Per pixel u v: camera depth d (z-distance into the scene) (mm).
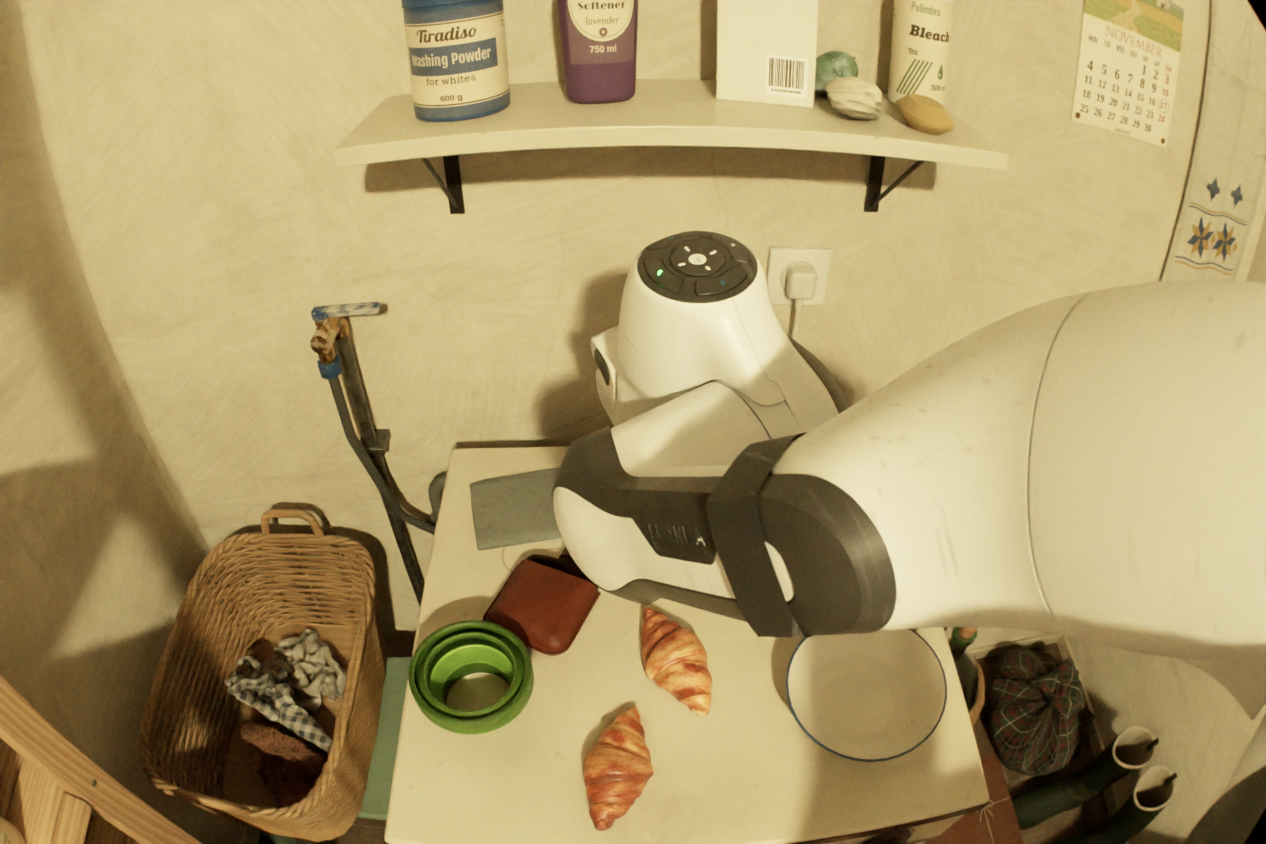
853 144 591
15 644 672
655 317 396
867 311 936
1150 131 700
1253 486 91
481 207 849
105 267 876
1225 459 99
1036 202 807
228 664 1089
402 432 1083
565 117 619
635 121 601
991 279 892
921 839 634
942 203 824
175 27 659
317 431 1084
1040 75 687
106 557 934
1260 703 102
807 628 235
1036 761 1214
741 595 250
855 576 204
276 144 781
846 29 688
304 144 784
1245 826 61
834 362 993
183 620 988
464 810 589
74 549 849
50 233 782
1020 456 161
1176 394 114
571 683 700
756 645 724
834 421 237
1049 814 1129
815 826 557
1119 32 616
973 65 695
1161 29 592
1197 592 107
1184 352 115
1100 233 824
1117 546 129
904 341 966
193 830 1023
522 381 1020
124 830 512
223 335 964
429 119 634
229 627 1114
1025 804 1166
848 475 210
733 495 242
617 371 527
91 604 875
